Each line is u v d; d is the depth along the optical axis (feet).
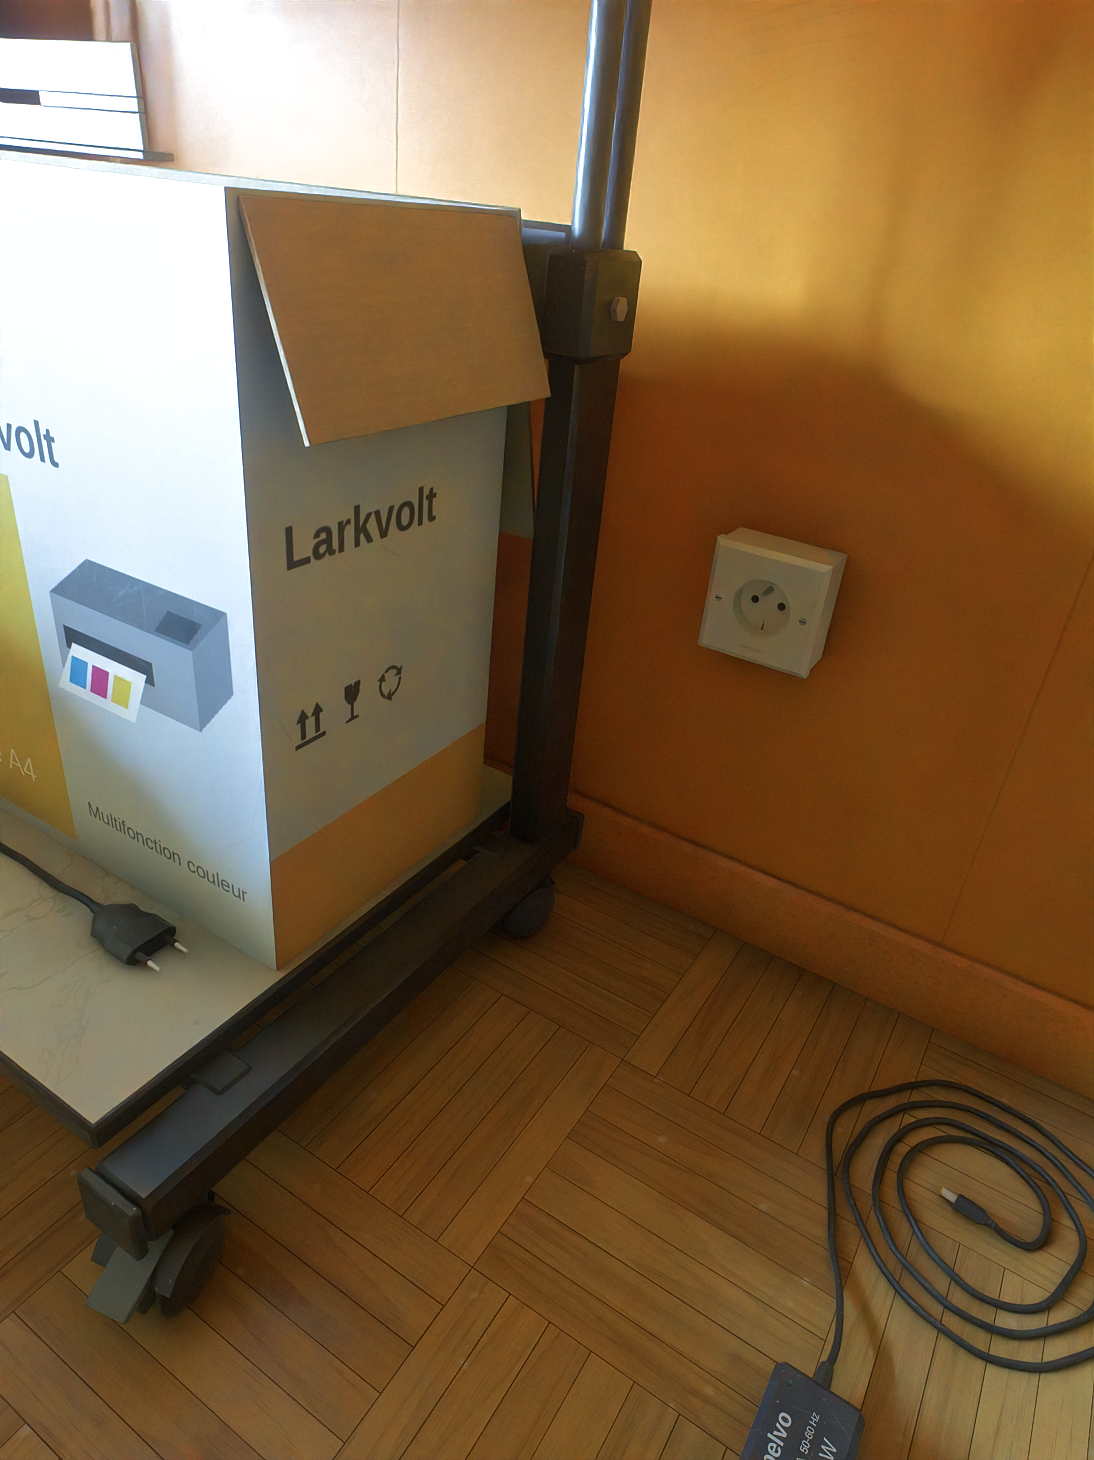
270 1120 1.670
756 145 1.852
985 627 1.963
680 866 2.599
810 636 2.031
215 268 1.230
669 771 2.530
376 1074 2.085
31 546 1.704
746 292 1.966
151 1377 1.527
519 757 2.234
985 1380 1.641
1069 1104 2.191
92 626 1.699
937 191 1.723
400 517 1.689
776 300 1.940
